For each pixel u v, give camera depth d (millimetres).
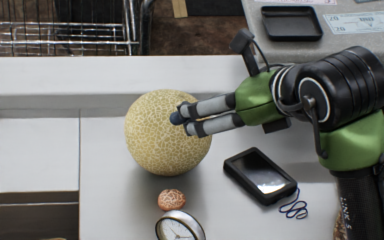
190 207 1404
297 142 1550
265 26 1529
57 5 3207
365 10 1616
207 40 3347
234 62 1675
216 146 1528
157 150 1372
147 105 1390
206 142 1404
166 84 1606
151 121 1372
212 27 3422
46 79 1596
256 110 964
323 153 893
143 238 1344
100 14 3219
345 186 911
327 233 1376
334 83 852
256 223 1384
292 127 1583
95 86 1588
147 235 1350
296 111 917
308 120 904
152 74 1628
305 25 1558
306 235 1370
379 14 1606
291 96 912
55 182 1432
